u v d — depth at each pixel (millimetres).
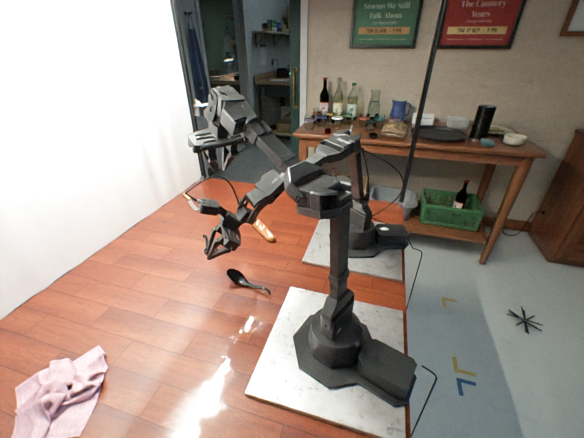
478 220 2090
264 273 1002
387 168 2570
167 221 1289
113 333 795
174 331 801
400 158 2495
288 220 1298
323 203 520
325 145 870
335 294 632
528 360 1491
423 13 1974
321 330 679
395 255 1068
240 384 678
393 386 618
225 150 779
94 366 699
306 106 2502
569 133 2075
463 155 1792
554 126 2080
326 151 840
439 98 2194
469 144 1786
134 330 804
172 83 1357
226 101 607
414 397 1335
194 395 657
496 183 2378
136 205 1260
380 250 1085
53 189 921
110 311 860
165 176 1397
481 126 1815
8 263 837
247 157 4076
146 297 907
